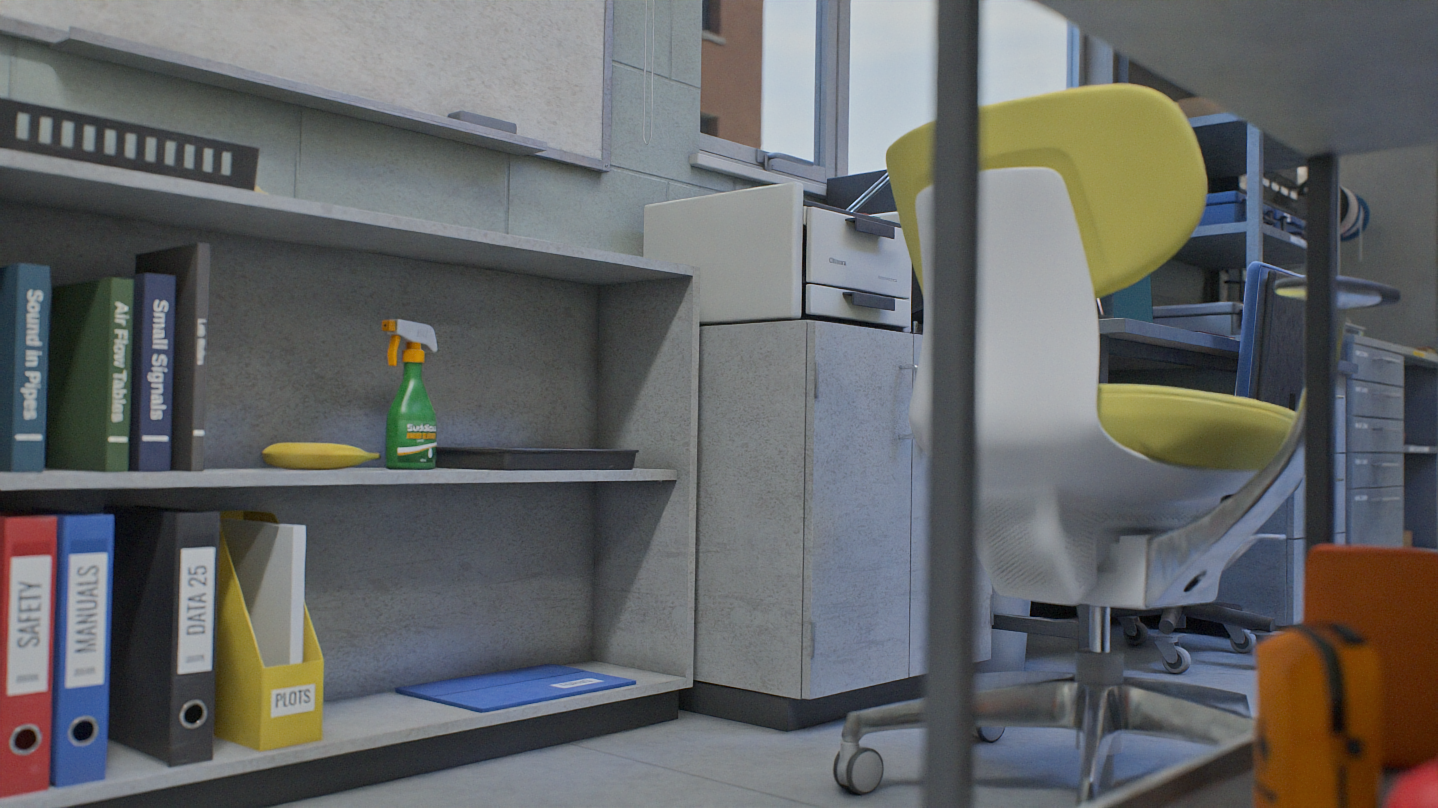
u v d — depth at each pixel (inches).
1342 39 37.43
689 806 67.61
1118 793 38.59
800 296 87.49
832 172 124.00
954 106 30.74
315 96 75.28
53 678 58.52
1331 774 33.49
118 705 65.94
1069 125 61.12
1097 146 60.74
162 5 70.63
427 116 81.02
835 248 89.45
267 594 68.63
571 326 92.88
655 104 100.48
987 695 70.20
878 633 90.10
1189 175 59.76
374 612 80.48
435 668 83.89
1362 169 219.65
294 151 77.31
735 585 88.73
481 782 71.63
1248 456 64.17
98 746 59.26
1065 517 64.39
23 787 56.85
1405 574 46.07
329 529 78.15
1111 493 64.71
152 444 62.10
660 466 90.18
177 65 69.44
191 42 71.85
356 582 79.53
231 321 73.53
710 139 110.88
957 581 30.31
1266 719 35.87
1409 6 34.59
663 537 89.77
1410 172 214.64
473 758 75.89
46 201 64.32
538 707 78.10
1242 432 63.01
